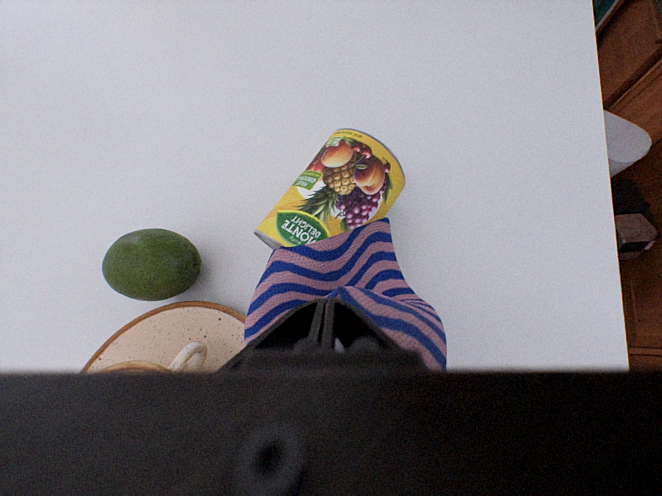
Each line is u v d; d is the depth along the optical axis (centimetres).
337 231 16.7
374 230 18.3
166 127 31.5
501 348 19.1
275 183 26.7
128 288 18.8
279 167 27.3
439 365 11.1
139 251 18.6
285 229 16.2
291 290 16.7
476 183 24.0
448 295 20.9
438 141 26.1
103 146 31.7
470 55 29.6
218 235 25.4
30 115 35.5
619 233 69.5
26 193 30.5
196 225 26.1
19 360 23.4
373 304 10.9
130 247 18.6
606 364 18.0
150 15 40.6
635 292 79.7
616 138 76.6
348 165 17.4
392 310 11.7
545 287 20.2
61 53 39.9
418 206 23.9
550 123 25.2
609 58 106.0
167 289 19.8
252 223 25.4
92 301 24.5
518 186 23.4
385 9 34.2
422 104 28.0
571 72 27.1
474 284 20.9
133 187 28.8
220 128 30.3
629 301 80.6
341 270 17.2
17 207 29.9
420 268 21.9
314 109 29.6
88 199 29.0
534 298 20.0
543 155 24.1
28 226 28.7
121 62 37.2
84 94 35.7
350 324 8.6
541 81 27.1
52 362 22.9
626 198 73.3
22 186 31.0
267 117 30.0
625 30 100.3
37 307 25.0
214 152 29.2
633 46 95.0
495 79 27.9
